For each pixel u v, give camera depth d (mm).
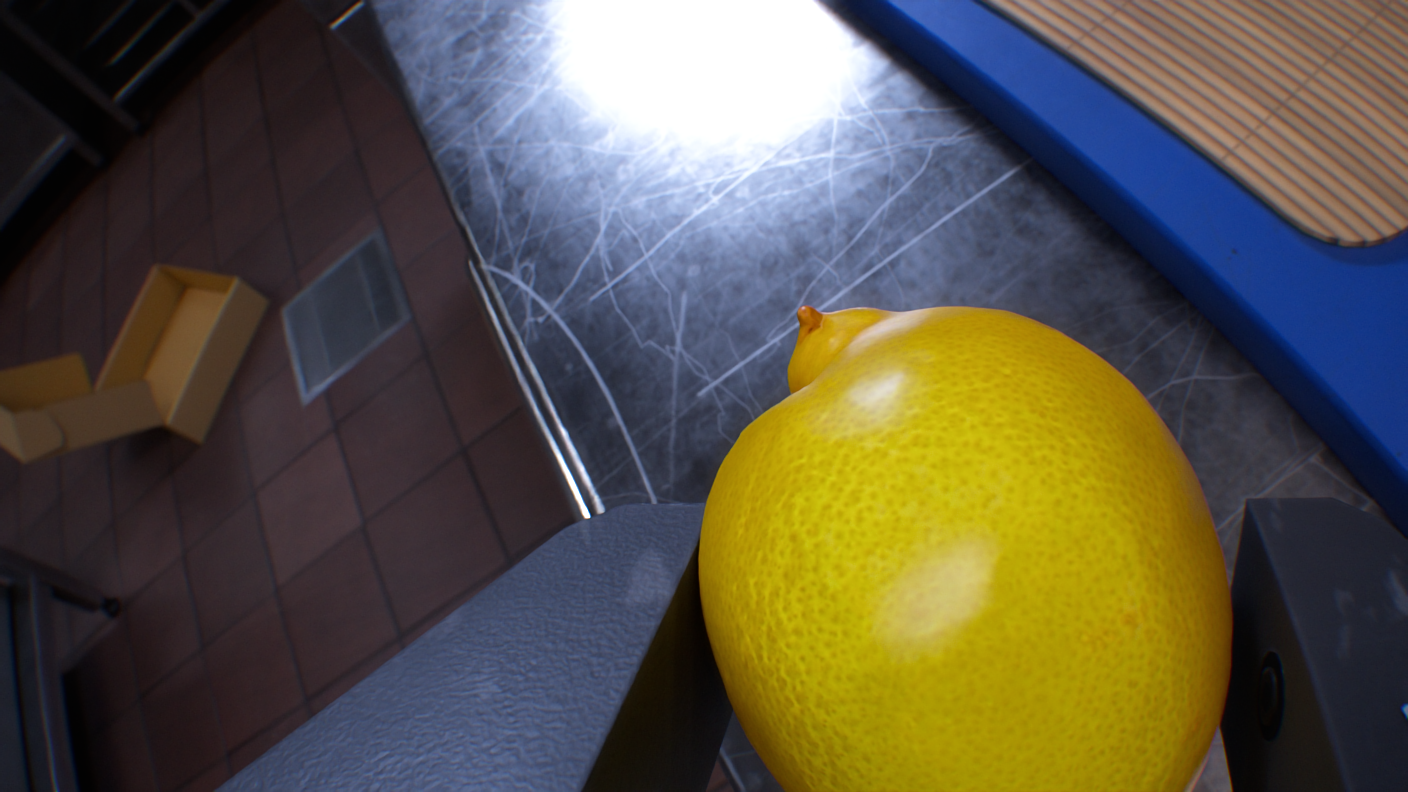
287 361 1662
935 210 227
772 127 257
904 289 221
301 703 1329
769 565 80
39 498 1874
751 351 229
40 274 2371
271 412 1620
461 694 78
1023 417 76
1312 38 182
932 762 72
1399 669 62
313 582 1414
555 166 283
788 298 232
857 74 255
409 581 1342
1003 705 71
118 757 1436
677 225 255
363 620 1345
